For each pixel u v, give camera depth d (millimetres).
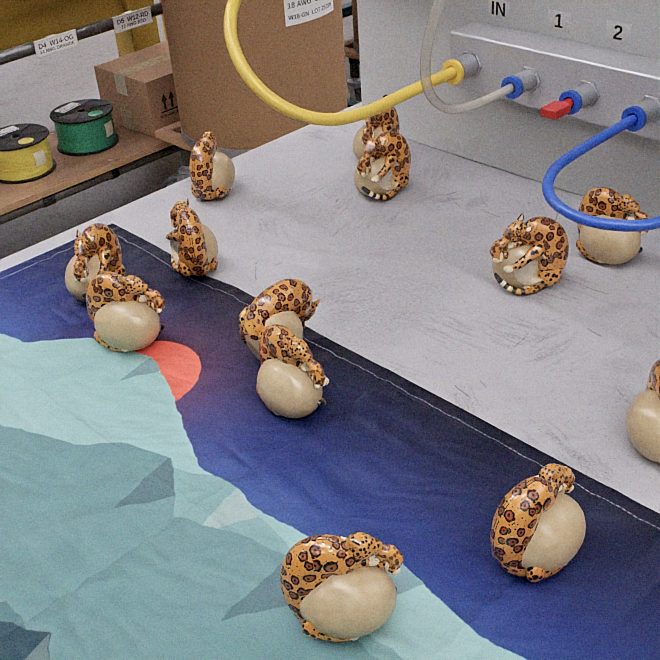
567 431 500
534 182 734
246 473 487
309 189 749
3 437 523
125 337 566
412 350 567
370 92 821
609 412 510
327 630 389
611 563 425
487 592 417
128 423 527
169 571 438
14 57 2228
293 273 647
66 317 618
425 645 396
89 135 2541
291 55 2211
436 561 433
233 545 448
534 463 481
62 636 412
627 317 580
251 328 533
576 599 411
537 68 654
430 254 656
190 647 403
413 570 429
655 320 576
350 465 487
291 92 2255
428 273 636
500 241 591
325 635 394
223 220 716
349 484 476
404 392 533
